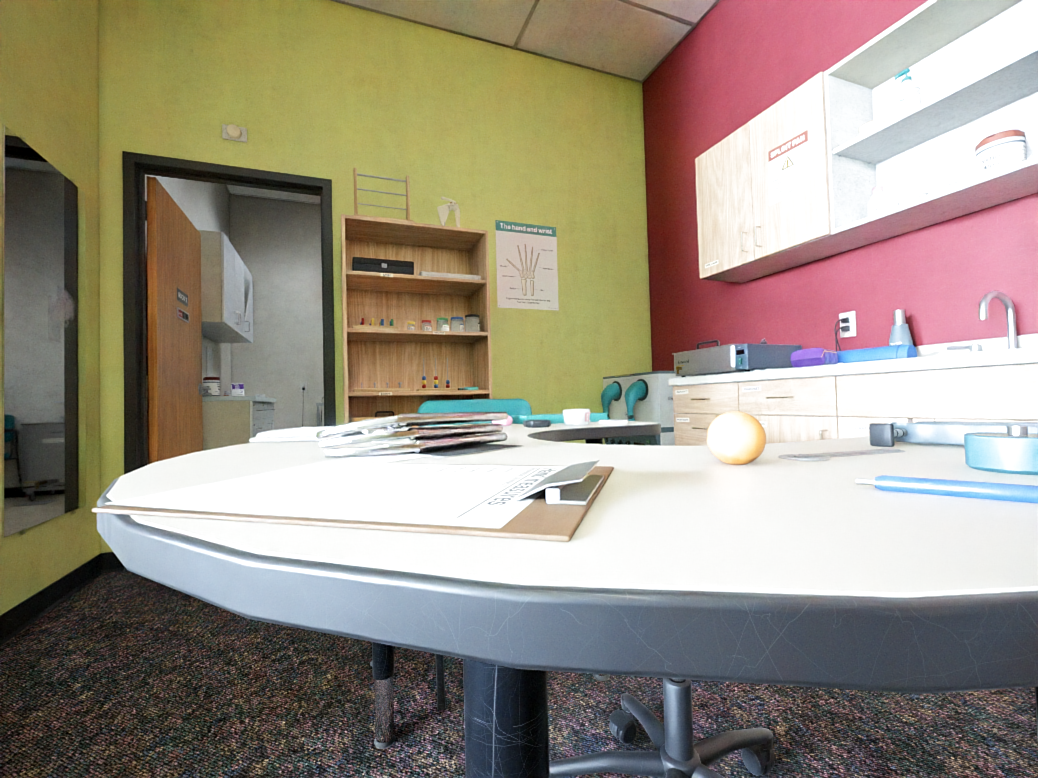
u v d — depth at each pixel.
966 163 1.774
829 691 1.252
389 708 1.098
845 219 1.984
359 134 2.857
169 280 2.775
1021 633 0.145
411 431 0.596
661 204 3.448
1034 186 1.553
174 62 2.521
